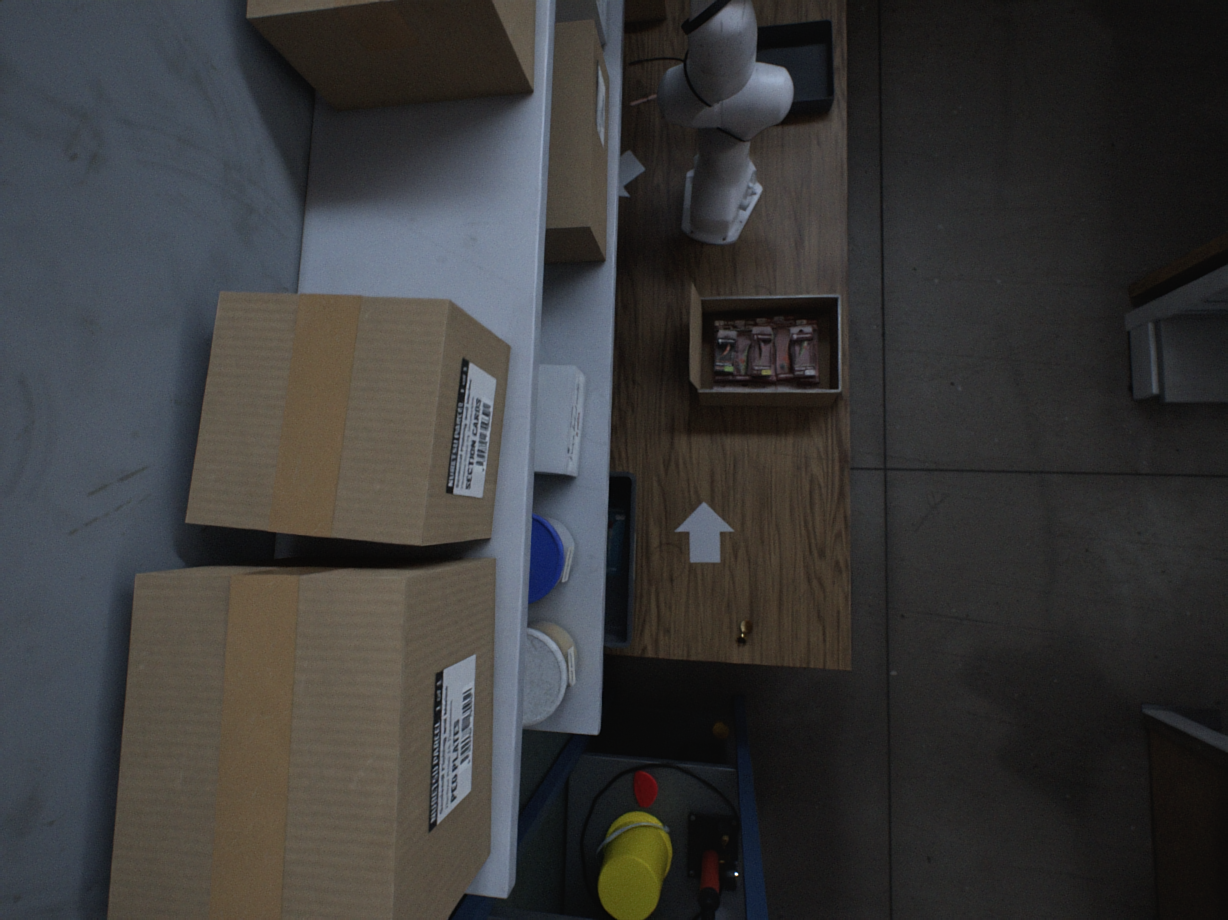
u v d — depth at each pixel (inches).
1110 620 81.34
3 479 14.22
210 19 19.70
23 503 14.63
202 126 19.46
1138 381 82.08
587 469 36.69
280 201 22.90
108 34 16.47
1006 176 89.42
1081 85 89.26
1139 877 77.78
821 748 84.80
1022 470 84.87
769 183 60.03
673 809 66.29
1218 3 87.72
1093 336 85.39
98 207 16.27
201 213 19.47
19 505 14.55
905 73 93.22
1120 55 88.91
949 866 81.00
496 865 20.41
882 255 90.80
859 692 84.86
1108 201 87.01
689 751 79.32
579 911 66.57
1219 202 84.88
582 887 66.79
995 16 92.16
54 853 15.42
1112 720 80.07
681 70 45.42
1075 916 78.34
